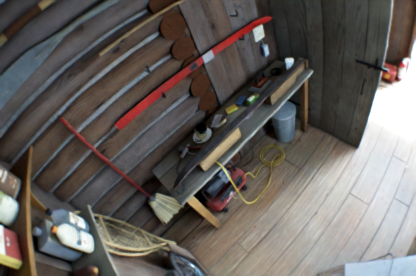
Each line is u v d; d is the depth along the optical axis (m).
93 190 1.264
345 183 1.744
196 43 1.294
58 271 0.635
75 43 0.823
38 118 0.847
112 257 1.143
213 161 1.367
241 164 2.282
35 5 0.570
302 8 1.320
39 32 0.677
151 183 1.624
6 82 0.613
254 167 2.209
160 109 1.365
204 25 1.263
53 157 1.016
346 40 1.240
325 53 1.476
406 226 1.258
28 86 0.750
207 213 1.612
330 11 1.167
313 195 1.795
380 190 1.558
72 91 0.934
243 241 1.746
